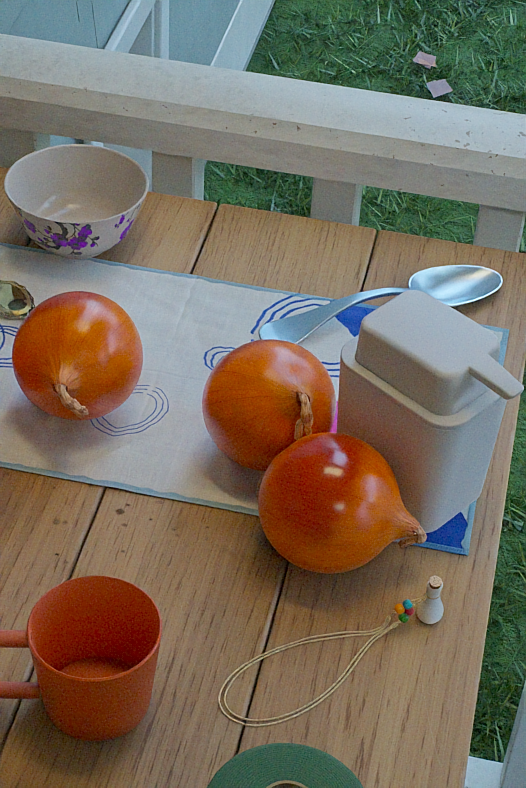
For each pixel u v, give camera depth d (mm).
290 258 1131
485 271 1117
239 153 1161
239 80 1168
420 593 912
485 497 970
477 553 936
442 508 923
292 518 874
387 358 884
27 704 845
